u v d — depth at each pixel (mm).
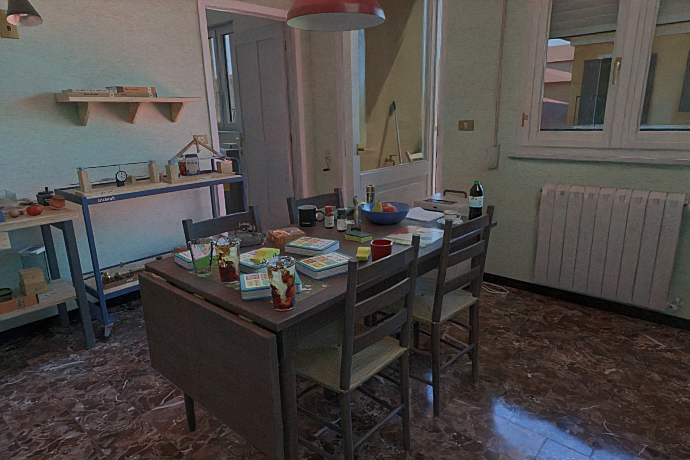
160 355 1690
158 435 1868
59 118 2722
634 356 2357
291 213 2324
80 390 2192
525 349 2441
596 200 2672
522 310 2902
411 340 2561
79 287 2482
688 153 2443
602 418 1903
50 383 2258
